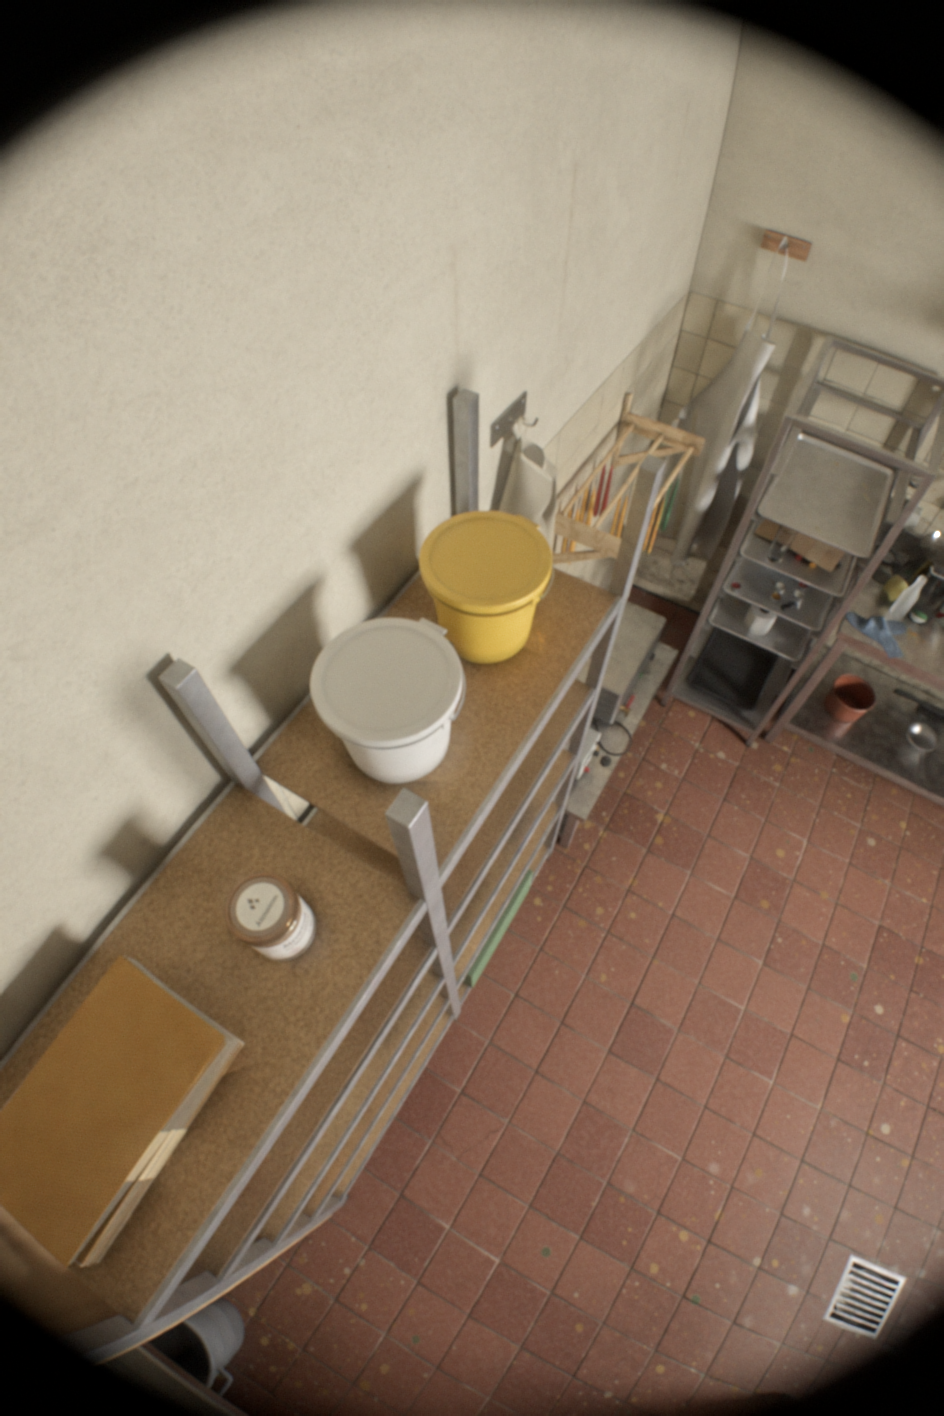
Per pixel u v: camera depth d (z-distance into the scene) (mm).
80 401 596
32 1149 741
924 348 1959
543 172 1092
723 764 2982
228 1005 926
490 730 1171
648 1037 2382
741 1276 1959
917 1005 2417
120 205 526
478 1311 1921
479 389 1284
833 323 2066
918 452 2226
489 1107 2259
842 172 1700
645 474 1088
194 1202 790
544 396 1578
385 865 1389
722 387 2438
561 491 2026
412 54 702
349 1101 1461
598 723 2603
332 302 827
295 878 1028
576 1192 2114
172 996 851
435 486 1313
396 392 1050
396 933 984
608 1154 2177
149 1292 727
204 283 650
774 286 2080
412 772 1083
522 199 1081
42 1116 763
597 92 1097
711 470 2603
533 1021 2414
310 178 691
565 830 2612
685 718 3111
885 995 2442
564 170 1147
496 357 1281
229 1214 1049
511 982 2487
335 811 1088
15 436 555
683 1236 2034
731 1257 1993
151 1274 739
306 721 1179
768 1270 1964
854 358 2113
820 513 2152
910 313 1905
